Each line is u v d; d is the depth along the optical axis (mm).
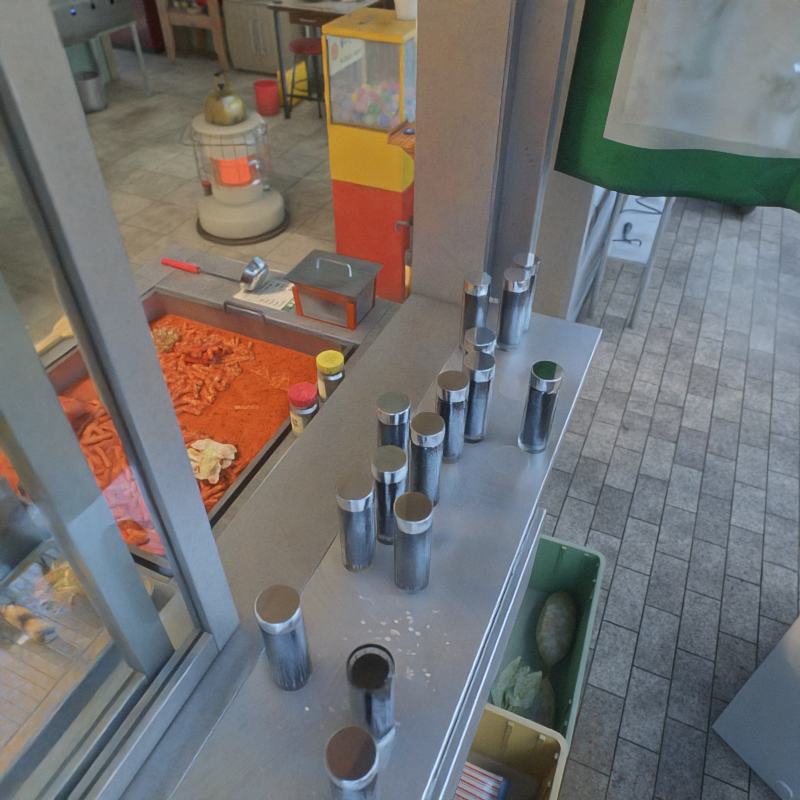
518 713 1568
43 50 389
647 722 1660
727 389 2585
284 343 1483
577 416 2475
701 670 1758
